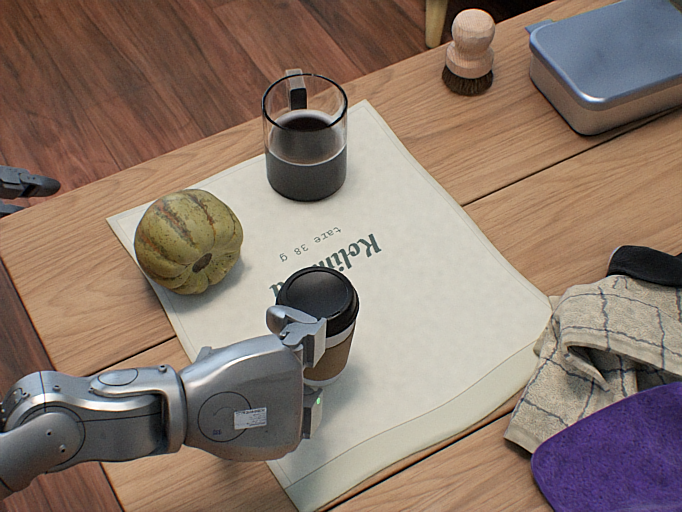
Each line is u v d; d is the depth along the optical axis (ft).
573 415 2.820
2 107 7.322
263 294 3.150
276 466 2.794
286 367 2.364
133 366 2.993
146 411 2.256
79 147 7.084
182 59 7.642
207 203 3.009
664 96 3.564
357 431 2.861
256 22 7.905
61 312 3.109
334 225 3.320
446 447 2.840
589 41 3.591
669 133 3.585
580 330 2.787
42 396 2.190
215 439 2.347
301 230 3.306
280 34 7.820
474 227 3.314
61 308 3.118
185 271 3.010
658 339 2.818
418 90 3.713
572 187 3.428
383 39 7.789
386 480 2.777
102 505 5.472
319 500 2.734
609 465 2.747
